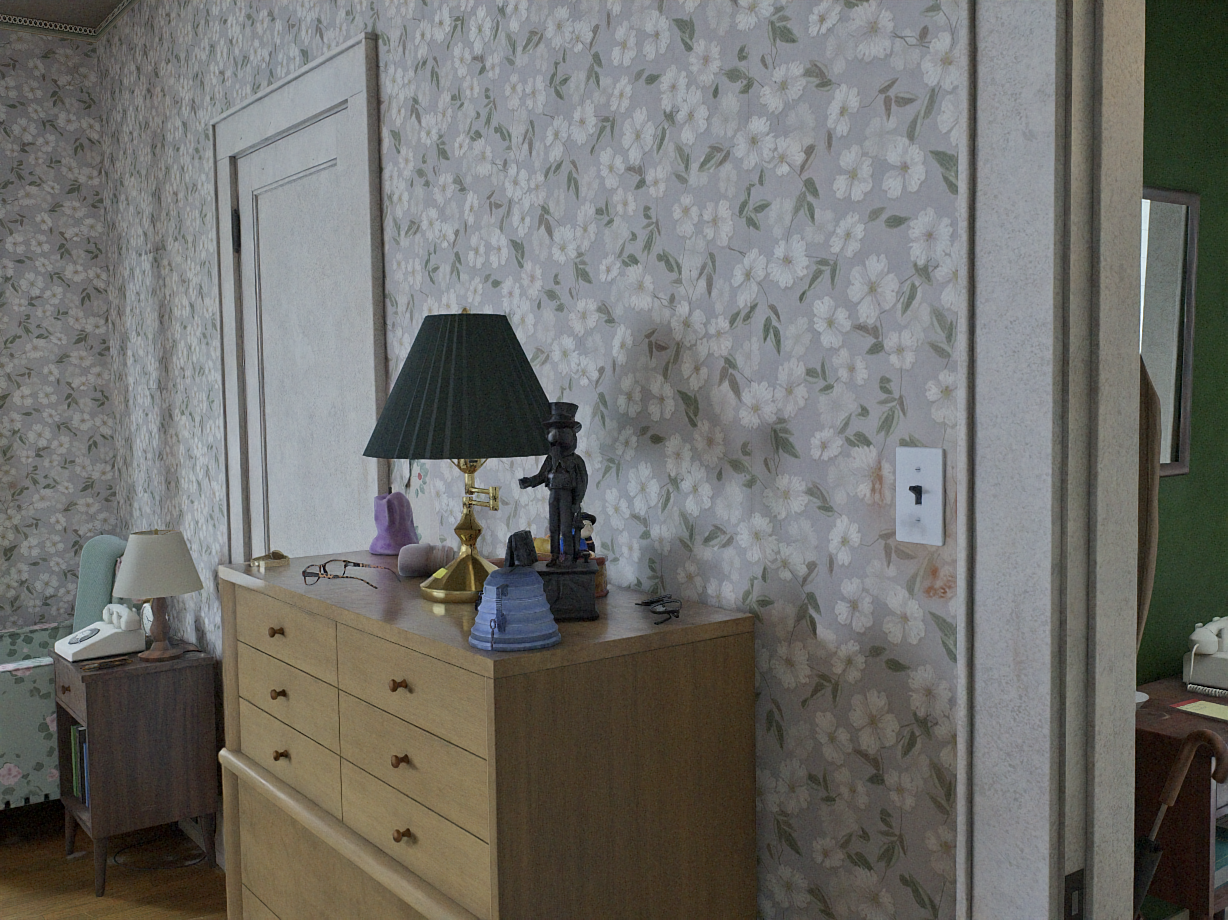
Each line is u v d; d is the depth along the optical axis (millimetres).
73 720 3681
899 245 1431
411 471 2501
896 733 1475
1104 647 1301
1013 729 1315
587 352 1964
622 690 1491
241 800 2125
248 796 2094
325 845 1819
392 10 2460
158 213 3851
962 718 1358
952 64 1357
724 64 1662
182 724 3484
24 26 4219
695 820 1572
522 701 1404
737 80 1643
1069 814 1295
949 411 1385
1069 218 1249
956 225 1364
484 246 2213
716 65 1676
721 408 1705
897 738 1474
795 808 1626
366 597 1801
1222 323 2766
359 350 2632
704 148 1705
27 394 4277
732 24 1645
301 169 2891
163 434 3936
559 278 2019
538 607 1450
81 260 4363
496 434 1673
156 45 3773
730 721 1601
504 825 1397
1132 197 1314
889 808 1491
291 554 3105
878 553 1483
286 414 3082
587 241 1948
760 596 1660
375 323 2552
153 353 3980
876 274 1462
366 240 2574
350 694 1753
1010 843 1326
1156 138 2567
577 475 1624
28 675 3658
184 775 3494
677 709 1546
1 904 3339
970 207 1320
